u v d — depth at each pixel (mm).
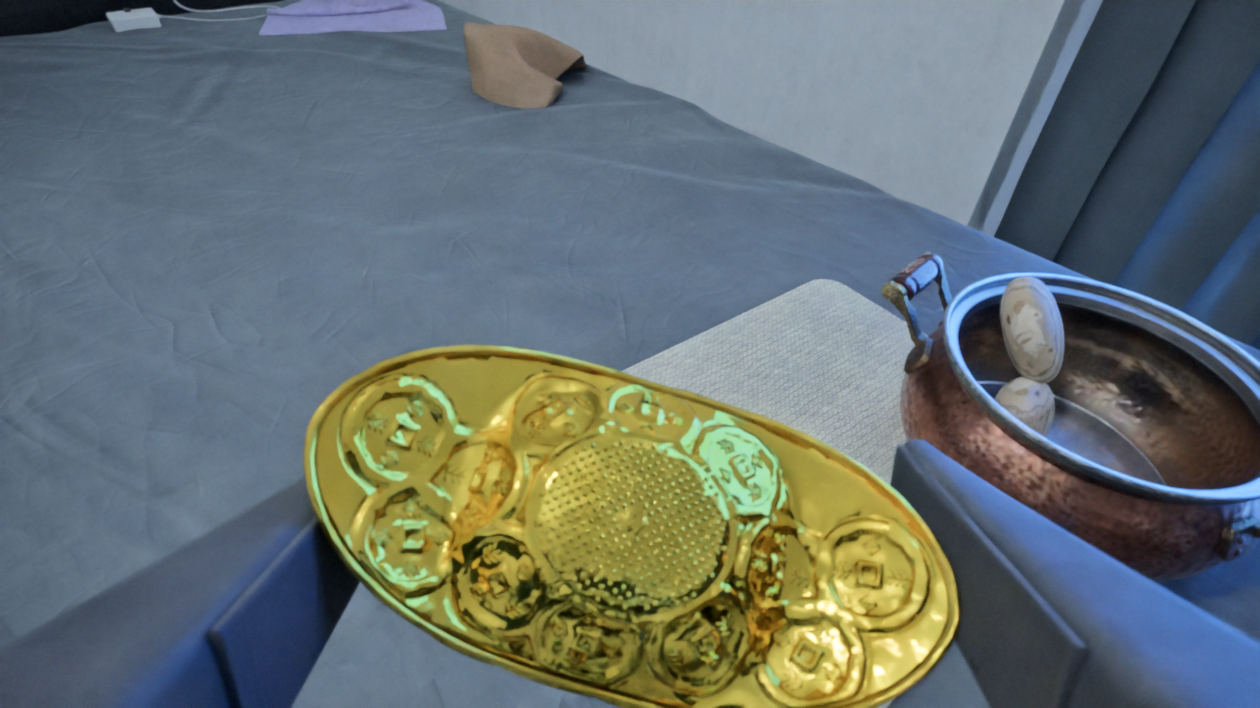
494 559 85
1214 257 720
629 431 89
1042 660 65
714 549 85
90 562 411
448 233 703
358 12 1295
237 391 525
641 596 82
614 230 741
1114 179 772
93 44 1111
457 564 86
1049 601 67
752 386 548
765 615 88
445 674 369
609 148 893
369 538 82
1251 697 53
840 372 566
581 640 83
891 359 581
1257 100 655
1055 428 523
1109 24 716
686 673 85
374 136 889
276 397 522
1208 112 676
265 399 520
